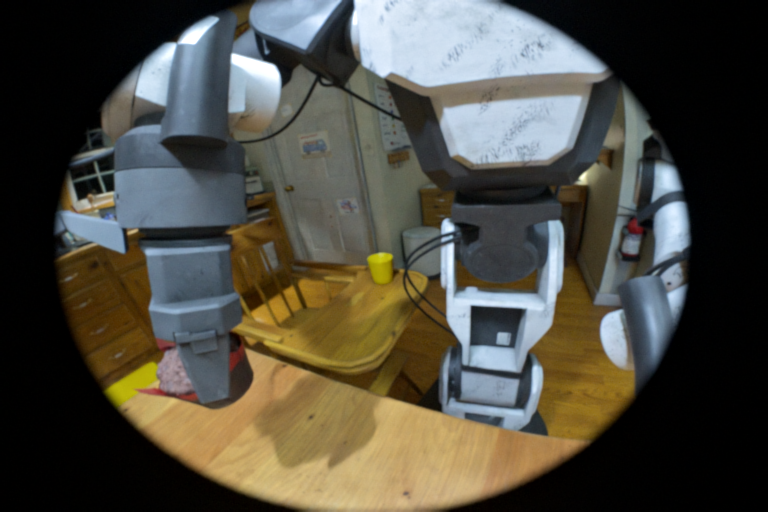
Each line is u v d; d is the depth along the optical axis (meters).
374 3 0.199
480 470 0.278
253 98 0.183
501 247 0.370
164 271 0.154
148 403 0.420
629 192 1.234
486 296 0.437
